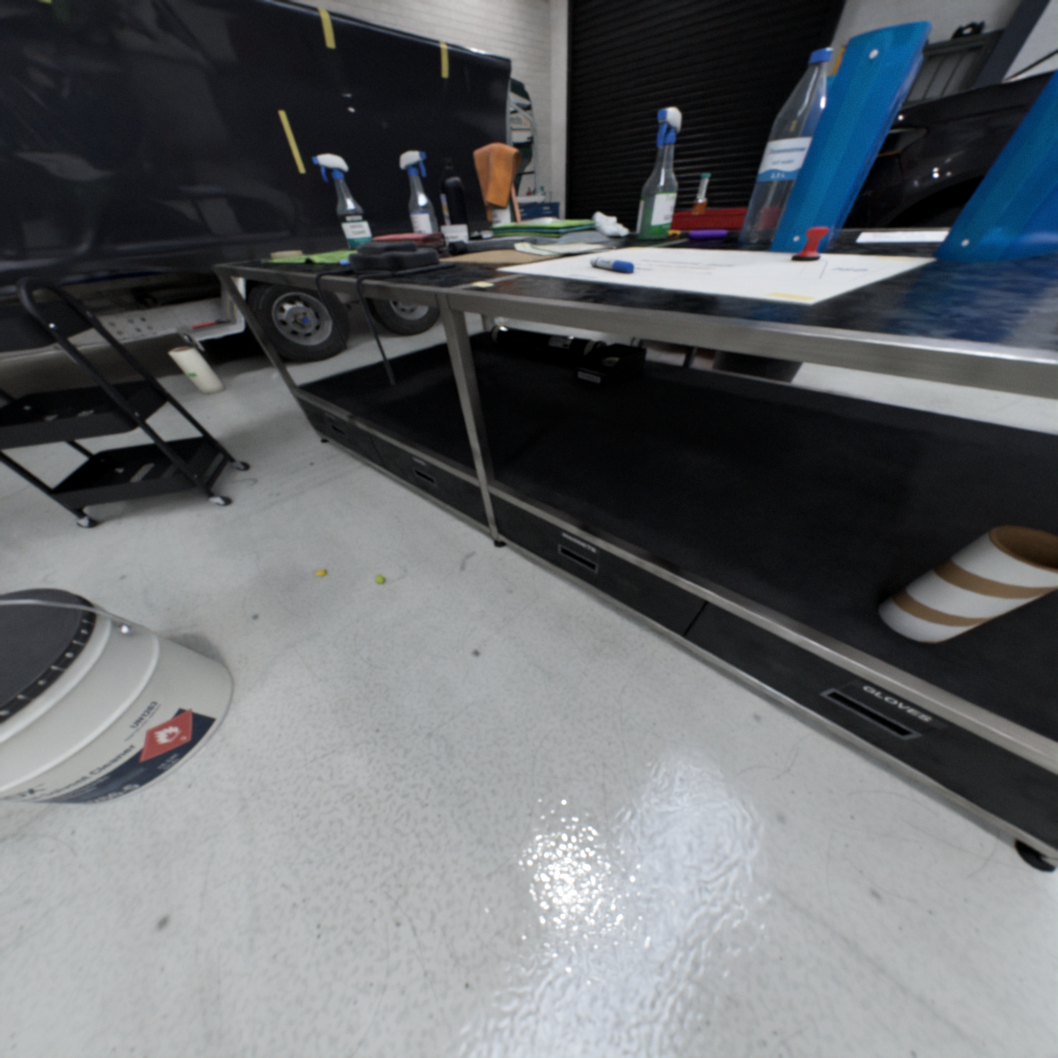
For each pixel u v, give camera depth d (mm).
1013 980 502
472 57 2376
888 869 588
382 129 2299
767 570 698
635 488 912
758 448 1022
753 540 759
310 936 567
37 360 3259
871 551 719
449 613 1003
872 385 1956
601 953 539
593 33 5784
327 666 904
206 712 781
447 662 895
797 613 625
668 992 509
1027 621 591
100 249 1818
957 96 1927
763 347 372
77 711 573
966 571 481
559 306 490
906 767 628
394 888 602
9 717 503
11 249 1652
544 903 580
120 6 1478
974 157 1970
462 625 972
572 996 511
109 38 1513
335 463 1638
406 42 2114
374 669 891
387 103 2243
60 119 1547
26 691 517
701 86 5418
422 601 1038
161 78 1654
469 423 822
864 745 661
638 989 512
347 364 2704
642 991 511
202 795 714
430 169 2615
